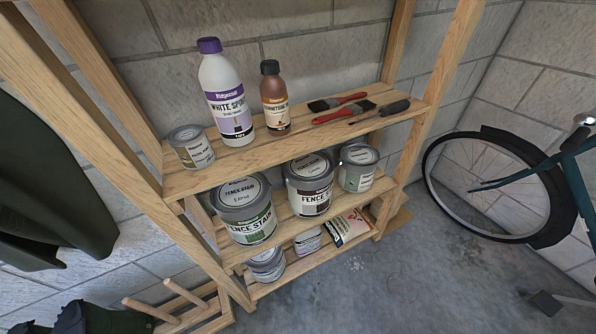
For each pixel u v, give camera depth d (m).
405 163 0.847
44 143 0.473
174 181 0.453
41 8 0.333
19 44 0.222
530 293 1.083
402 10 0.636
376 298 1.093
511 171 1.201
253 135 0.545
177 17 0.448
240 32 0.517
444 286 1.121
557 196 0.833
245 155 0.509
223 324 0.998
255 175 0.702
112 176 0.348
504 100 1.116
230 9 0.481
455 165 1.491
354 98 0.692
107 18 0.404
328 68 0.690
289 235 0.768
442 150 1.544
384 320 1.023
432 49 0.855
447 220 1.410
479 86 1.195
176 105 0.552
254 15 0.508
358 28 0.652
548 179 0.833
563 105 0.936
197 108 0.580
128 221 0.700
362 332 0.993
